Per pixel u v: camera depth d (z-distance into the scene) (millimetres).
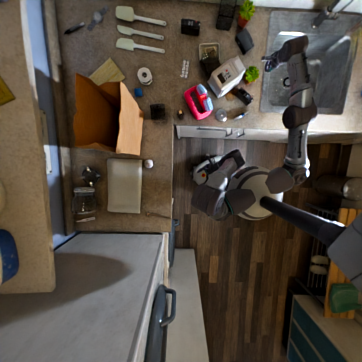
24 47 428
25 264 515
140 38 866
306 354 1858
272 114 956
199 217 1984
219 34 880
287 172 664
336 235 366
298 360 1979
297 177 666
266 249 2090
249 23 880
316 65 1087
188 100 868
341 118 978
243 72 840
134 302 544
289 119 597
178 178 1900
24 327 466
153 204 1005
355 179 1608
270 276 2152
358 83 952
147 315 527
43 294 572
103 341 431
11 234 499
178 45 879
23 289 527
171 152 962
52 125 833
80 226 1005
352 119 982
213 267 2095
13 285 523
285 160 699
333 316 1740
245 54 901
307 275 2173
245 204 667
